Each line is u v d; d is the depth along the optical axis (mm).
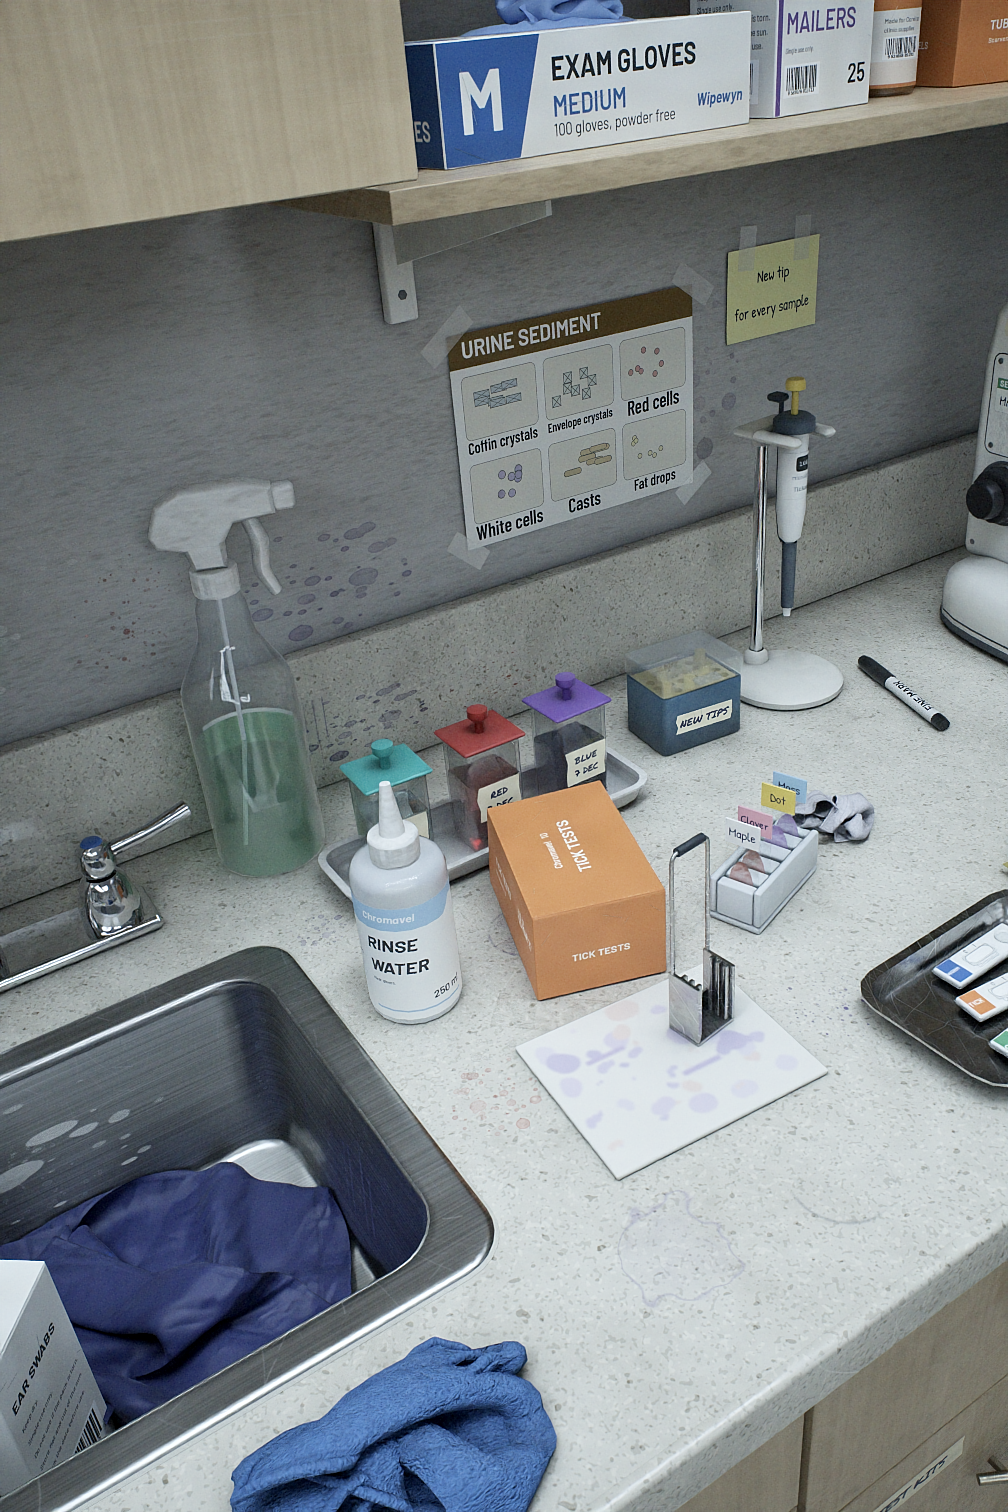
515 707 1146
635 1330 608
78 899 901
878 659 1192
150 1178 875
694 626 1230
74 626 912
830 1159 688
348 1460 522
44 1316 650
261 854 947
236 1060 882
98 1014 835
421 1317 624
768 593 1268
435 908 768
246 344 897
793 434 1024
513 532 1088
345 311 927
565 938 793
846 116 816
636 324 1071
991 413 1154
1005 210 1260
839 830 947
